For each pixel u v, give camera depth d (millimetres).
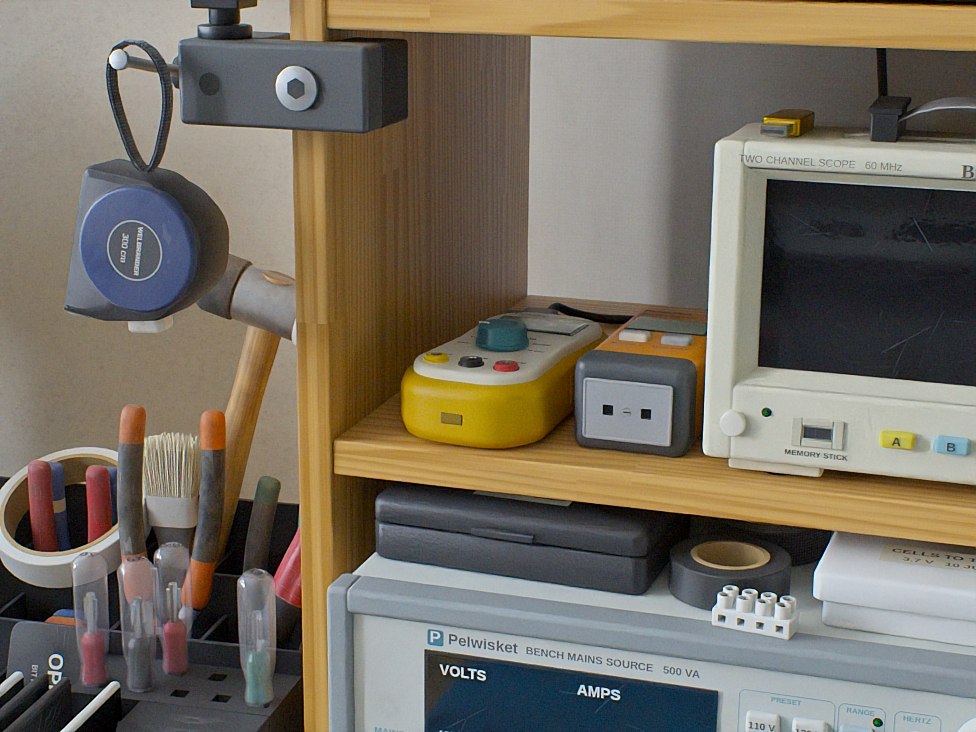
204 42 839
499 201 1131
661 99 1216
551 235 1265
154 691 969
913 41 763
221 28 840
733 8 783
